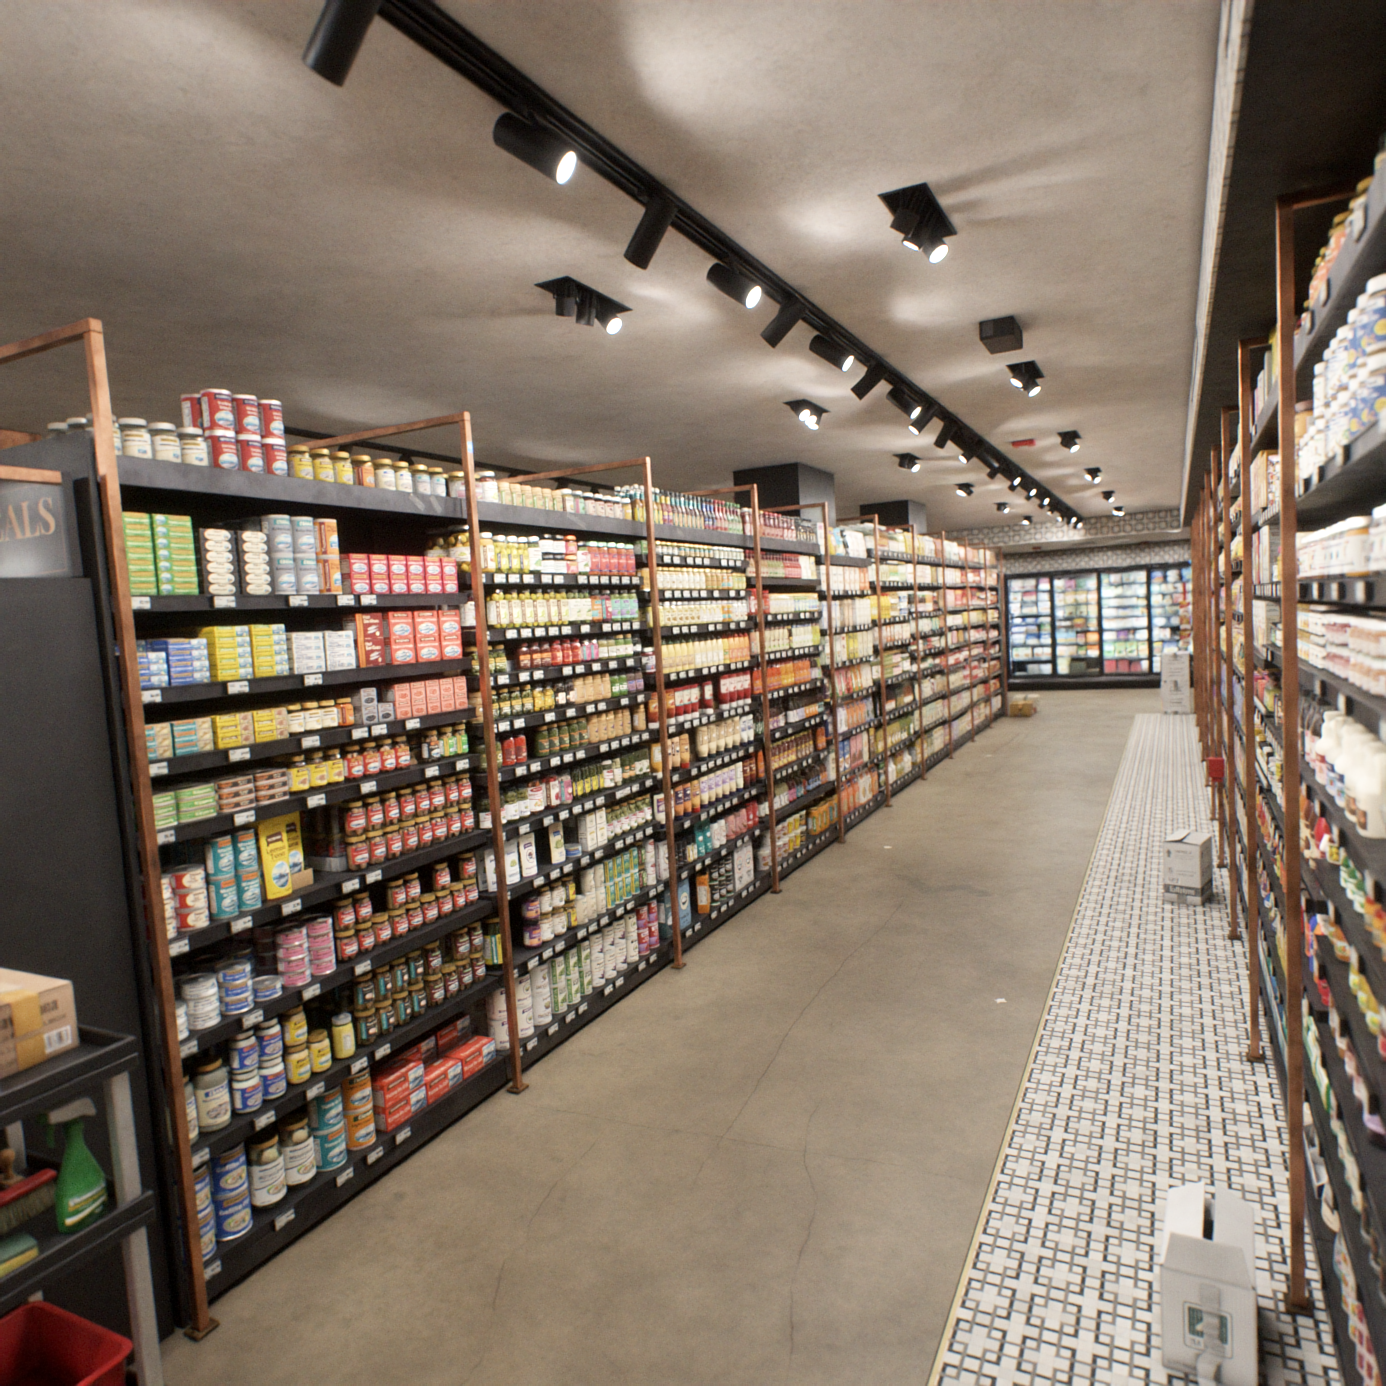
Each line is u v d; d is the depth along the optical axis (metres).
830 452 6.681
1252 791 3.320
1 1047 1.761
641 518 4.574
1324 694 1.969
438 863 3.305
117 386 3.926
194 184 2.266
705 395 4.737
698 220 2.644
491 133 2.119
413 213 2.495
